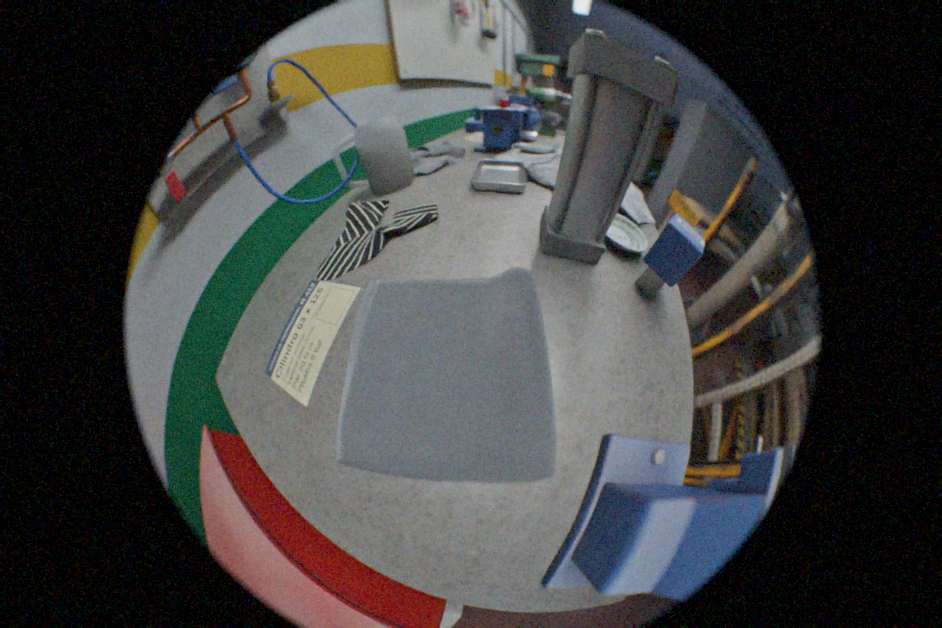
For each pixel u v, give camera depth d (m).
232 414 0.131
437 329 0.176
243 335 0.192
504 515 0.108
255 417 0.136
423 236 0.248
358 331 0.179
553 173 0.290
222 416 0.160
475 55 0.364
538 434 0.121
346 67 0.126
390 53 0.164
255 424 0.132
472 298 0.188
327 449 0.131
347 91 0.183
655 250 0.145
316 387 0.158
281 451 0.123
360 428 0.135
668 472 0.091
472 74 0.450
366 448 0.128
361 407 0.143
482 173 0.337
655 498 0.052
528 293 0.169
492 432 0.124
